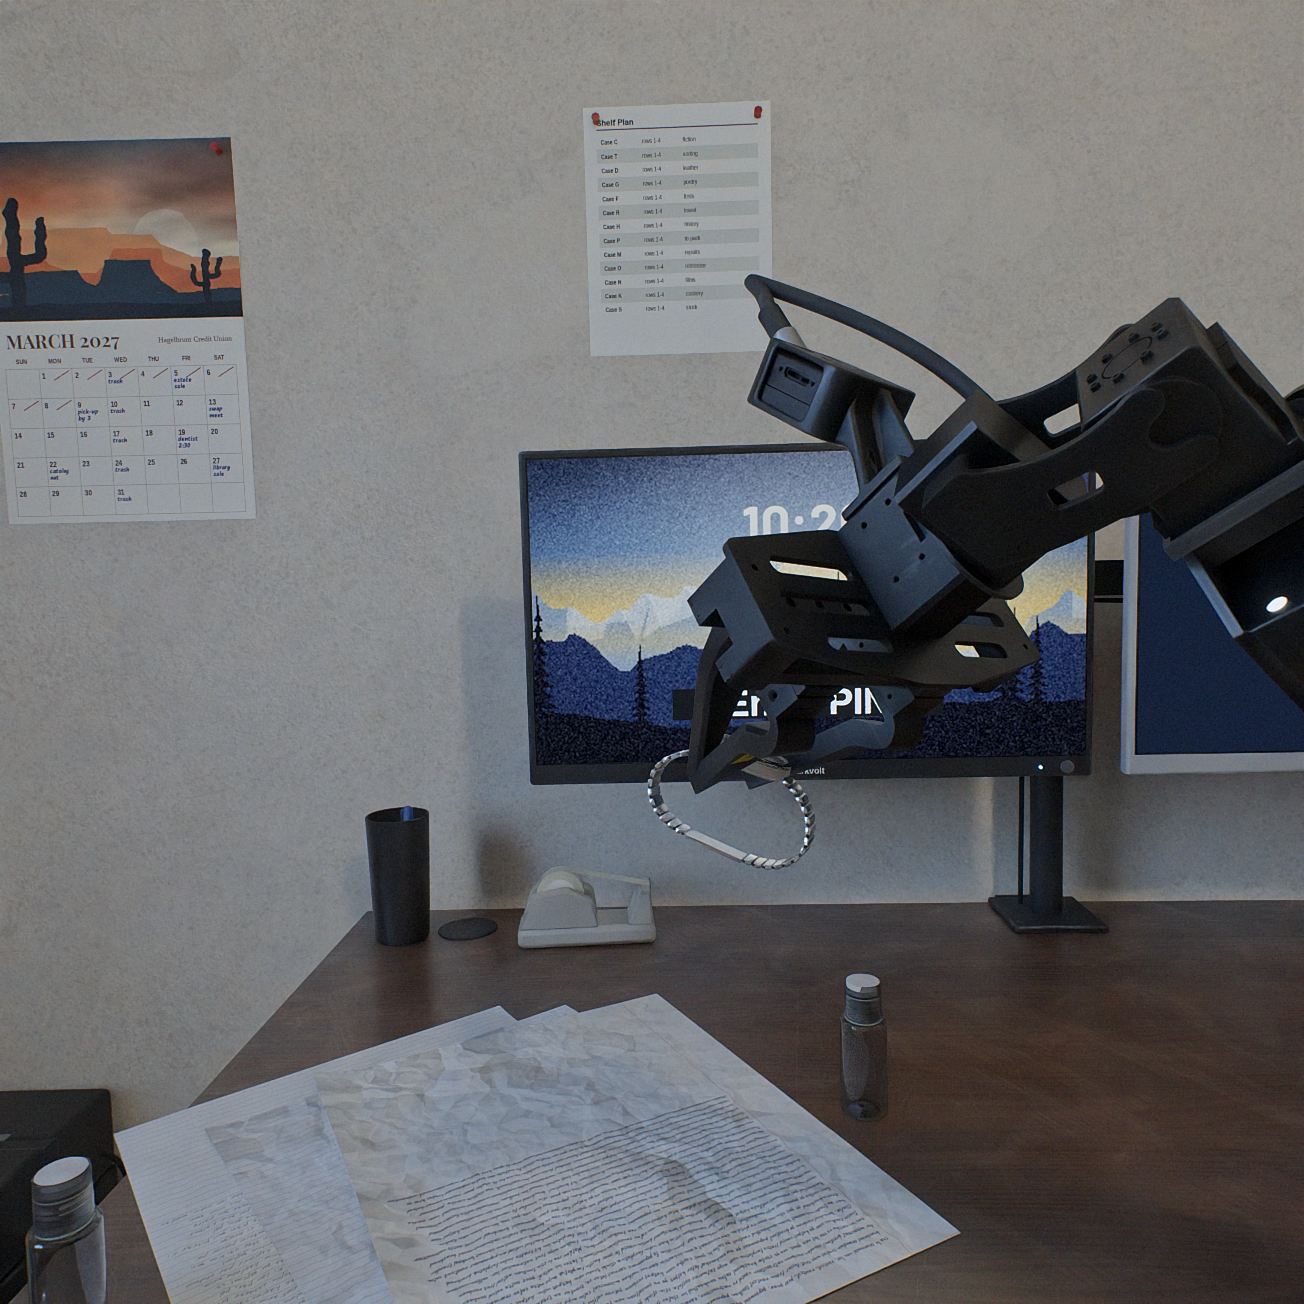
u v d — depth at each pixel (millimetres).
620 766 955
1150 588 925
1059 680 935
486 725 1204
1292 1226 601
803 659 315
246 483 1185
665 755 952
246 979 1241
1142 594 926
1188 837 1191
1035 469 272
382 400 1174
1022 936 1063
